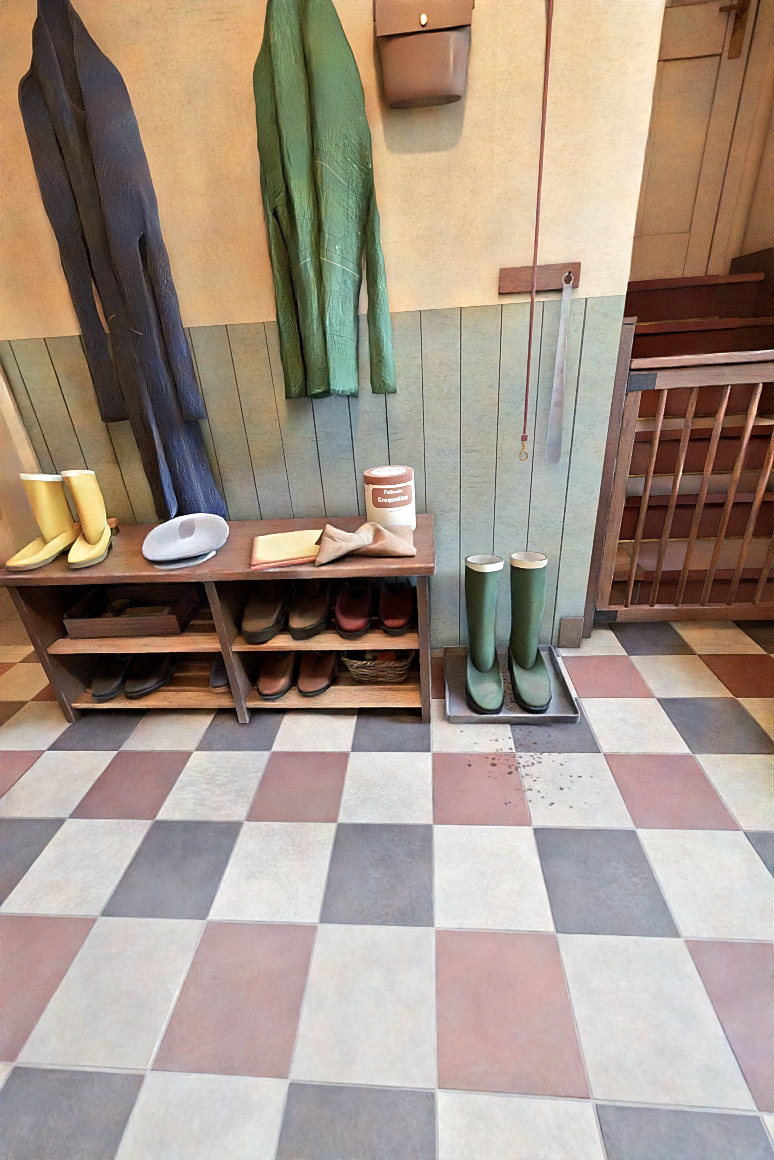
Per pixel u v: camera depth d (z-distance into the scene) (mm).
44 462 1399
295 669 1389
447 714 1259
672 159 2258
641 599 1653
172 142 1059
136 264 1041
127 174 987
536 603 1293
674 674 1395
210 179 1083
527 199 1060
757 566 1565
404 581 1487
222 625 1185
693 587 1621
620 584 1639
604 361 1188
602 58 957
